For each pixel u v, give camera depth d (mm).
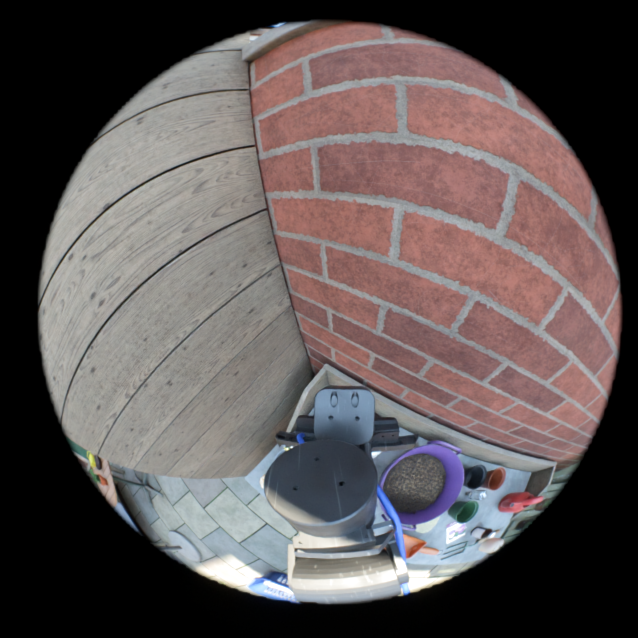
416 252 187
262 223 283
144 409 172
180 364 238
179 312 216
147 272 151
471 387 249
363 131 121
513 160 53
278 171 215
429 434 416
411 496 291
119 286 117
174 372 229
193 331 251
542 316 106
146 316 166
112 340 117
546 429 124
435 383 309
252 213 257
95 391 77
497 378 198
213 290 258
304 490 59
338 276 295
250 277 314
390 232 192
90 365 75
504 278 129
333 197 202
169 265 178
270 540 495
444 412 352
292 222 274
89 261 61
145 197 104
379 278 246
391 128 105
